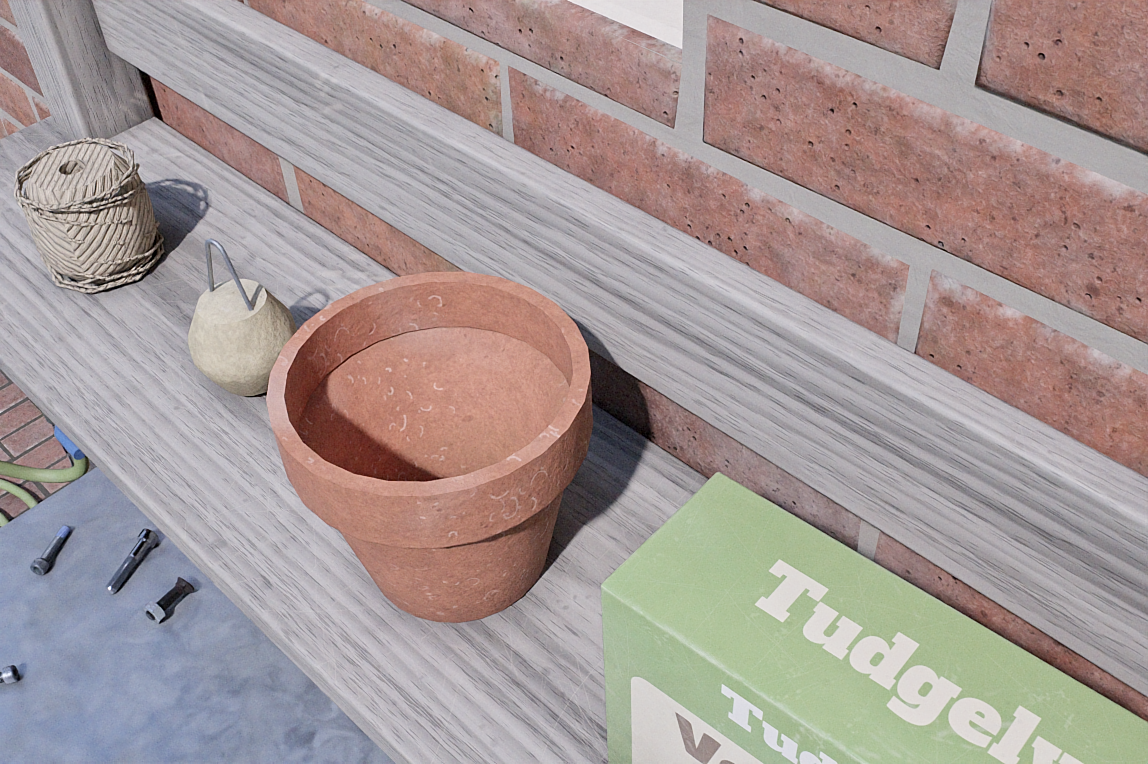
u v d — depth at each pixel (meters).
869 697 0.358
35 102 1.064
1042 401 0.419
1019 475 0.412
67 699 0.894
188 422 0.632
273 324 0.614
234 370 0.610
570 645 0.523
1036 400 0.421
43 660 0.920
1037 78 0.354
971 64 0.372
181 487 0.599
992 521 0.433
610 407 0.632
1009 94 0.364
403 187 0.612
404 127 0.580
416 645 0.527
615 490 0.586
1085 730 0.347
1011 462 0.411
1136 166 0.350
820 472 0.491
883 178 0.418
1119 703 0.475
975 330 0.424
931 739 0.348
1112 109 0.342
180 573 0.976
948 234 0.411
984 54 0.363
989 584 0.453
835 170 0.432
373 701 0.507
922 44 0.378
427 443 0.567
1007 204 0.387
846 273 0.457
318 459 0.451
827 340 0.450
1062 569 0.421
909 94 0.394
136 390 0.651
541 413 0.531
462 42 0.557
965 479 0.432
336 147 0.641
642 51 0.473
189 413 0.636
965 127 0.384
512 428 0.554
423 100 0.585
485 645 0.525
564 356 0.505
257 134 0.703
